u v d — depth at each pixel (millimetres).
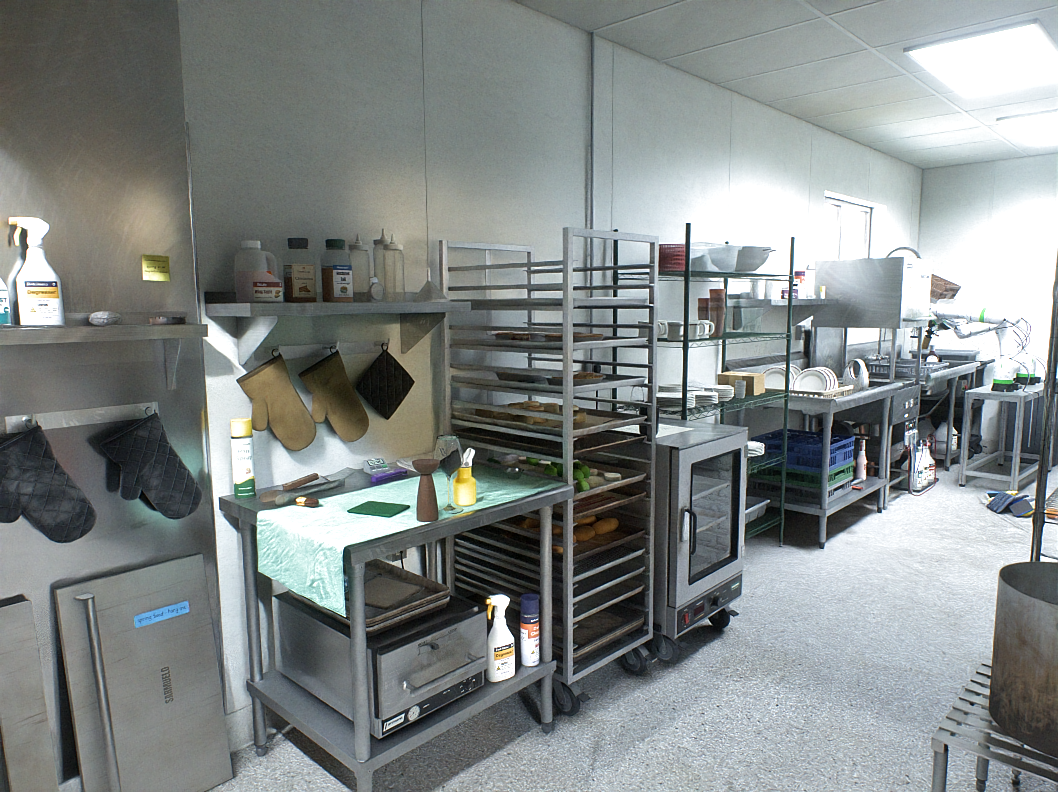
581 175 3598
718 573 3213
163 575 2267
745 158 4756
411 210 2880
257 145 2410
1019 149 6424
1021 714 1824
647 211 4023
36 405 2022
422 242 2932
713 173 4487
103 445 2086
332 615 2230
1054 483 6052
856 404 4622
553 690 2741
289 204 2509
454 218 3041
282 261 2509
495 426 2806
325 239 2620
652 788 2311
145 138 2163
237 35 2332
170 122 2209
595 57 3597
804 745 2527
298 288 2361
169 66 2193
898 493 5782
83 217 2065
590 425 2791
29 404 2010
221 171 2333
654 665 3090
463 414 2944
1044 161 6677
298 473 2622
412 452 2987
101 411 2137
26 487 1954
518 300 2662
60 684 2125
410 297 2907
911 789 2296
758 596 3799
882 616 3547
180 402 2301
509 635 2448
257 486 2513
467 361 3161
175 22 2195
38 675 2022
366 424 2724
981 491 5821
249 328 2350
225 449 2421
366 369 2792
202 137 2282
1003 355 5965
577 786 2324
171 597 2279
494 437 2905
